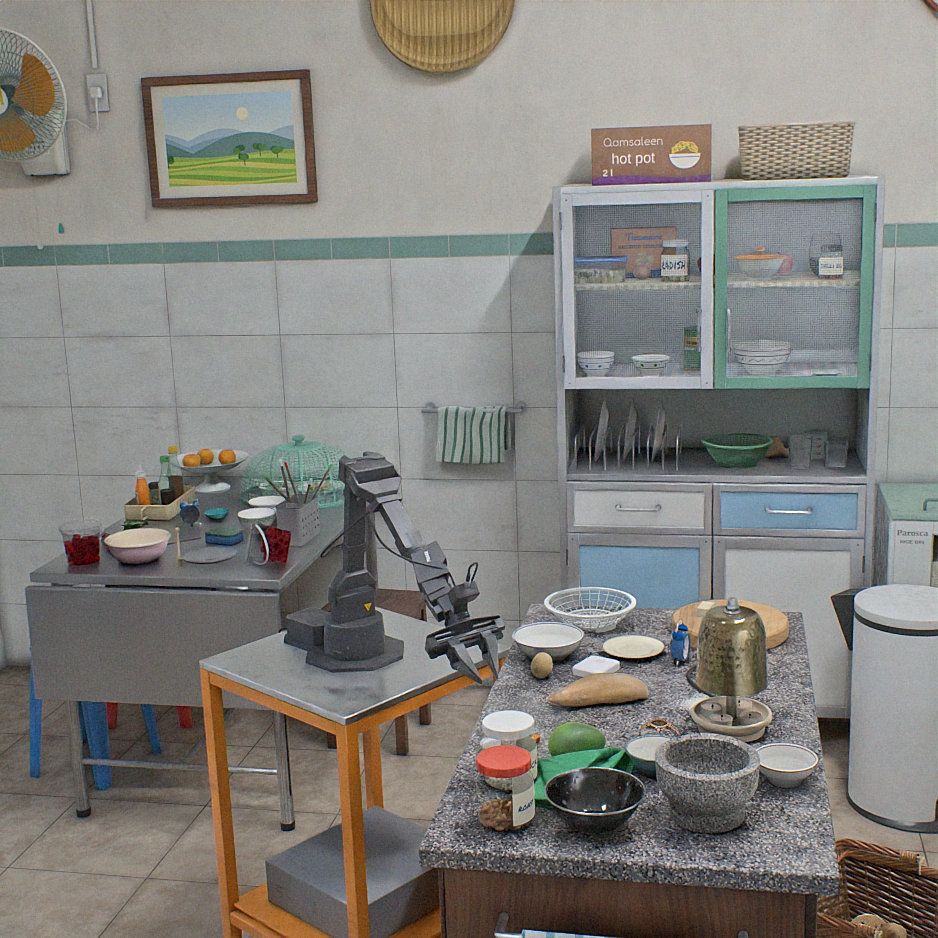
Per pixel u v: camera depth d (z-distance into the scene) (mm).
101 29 4352
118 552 3588
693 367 4041
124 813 3802
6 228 4581
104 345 4608
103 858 3555
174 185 4411
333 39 4213
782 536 3890
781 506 3862
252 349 4506
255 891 2954
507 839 1945
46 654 3590
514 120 4162
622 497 3948
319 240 4372
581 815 1912
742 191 3673
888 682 3500
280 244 4401
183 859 3535
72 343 4630
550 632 2714
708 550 3928
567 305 3841
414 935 2763
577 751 2142
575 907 1937
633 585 4005
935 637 3436
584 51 4073
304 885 2800
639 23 4023
